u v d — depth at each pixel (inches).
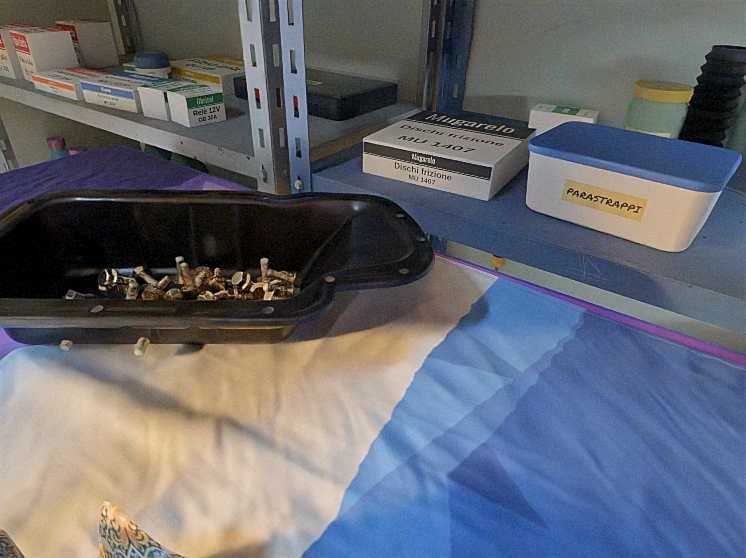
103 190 17.82
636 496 11.27
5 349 15.15
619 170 18.80
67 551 10.02
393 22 38.13
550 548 10.23
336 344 15.56
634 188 18.85
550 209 21.54
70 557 9.92
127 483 11.33
